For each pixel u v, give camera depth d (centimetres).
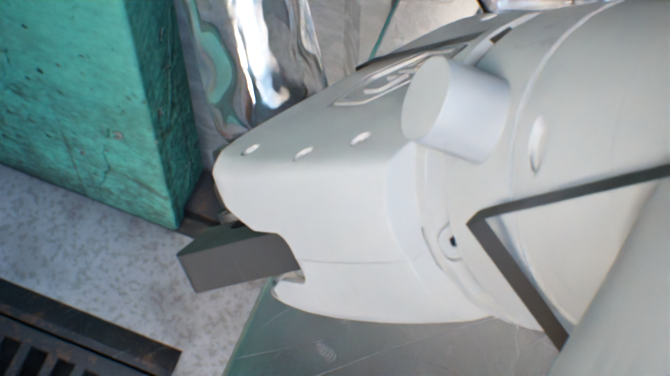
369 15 109.7
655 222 23.8
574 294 29.0
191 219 155.9
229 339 149.8
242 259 40.0
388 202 33.1
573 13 31.2
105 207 155.9
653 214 24.0
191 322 150.5
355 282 35.7
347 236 34.6
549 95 28.9
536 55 30.3
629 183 24.0
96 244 154.1
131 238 154.4
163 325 150.3
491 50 32.4
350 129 36.0
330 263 36.2
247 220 39.4
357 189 33.8
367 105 37.4
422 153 33.0
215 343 149.6
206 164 154.5
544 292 30.0
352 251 34.8
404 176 33.2
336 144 35.6
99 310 151.0
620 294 23.4
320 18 118.8
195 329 150.2
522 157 29.2
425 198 33.0
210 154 151.8
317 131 37.5
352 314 37.2
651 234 23.7
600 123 26.9
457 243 32.2
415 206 33.4
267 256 39.5
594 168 26.9
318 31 120.7
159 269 153.0
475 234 29.1
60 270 152.8
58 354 147.9
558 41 30.0
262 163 37.8
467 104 29.6
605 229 26.8
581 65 28.4
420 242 33.4
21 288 151.8
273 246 39.2
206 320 150.6
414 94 30.7
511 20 33.9
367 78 40.9
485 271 31.7
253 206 38.6
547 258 29.0
